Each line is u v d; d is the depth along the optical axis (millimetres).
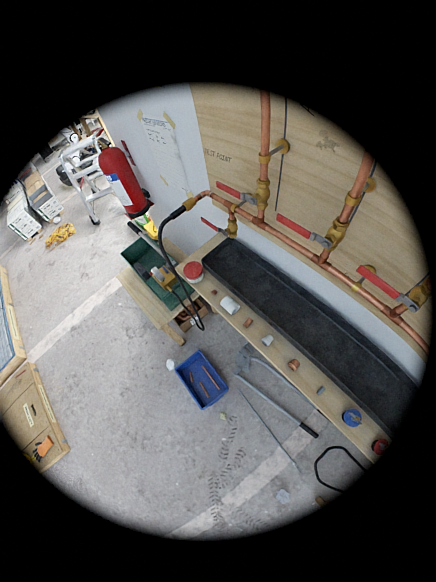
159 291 972
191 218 946
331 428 1090
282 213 467
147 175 975
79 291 1868
